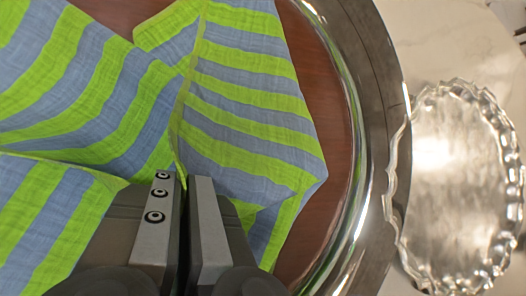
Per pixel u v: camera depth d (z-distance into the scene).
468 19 0.252
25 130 0.099
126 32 0.132
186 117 0.092
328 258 0.161
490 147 0.224
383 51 0.168
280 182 0.104
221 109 0.120
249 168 0.097
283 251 0.157
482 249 0.215
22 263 0.109
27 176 0.113
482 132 0.220
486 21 0.263
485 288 0.202
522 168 0.232
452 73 0.240
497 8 1.002
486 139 0.222
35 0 0.111
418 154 0.187
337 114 0.174
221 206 0.059
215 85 0.132
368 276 0.157
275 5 0.162
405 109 0.173
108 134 0.114
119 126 0.116
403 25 0.219
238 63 0.147
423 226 0.187
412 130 0.185
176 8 0.139
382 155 0.167
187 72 0.125
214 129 0.103
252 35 0.149
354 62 0.167
